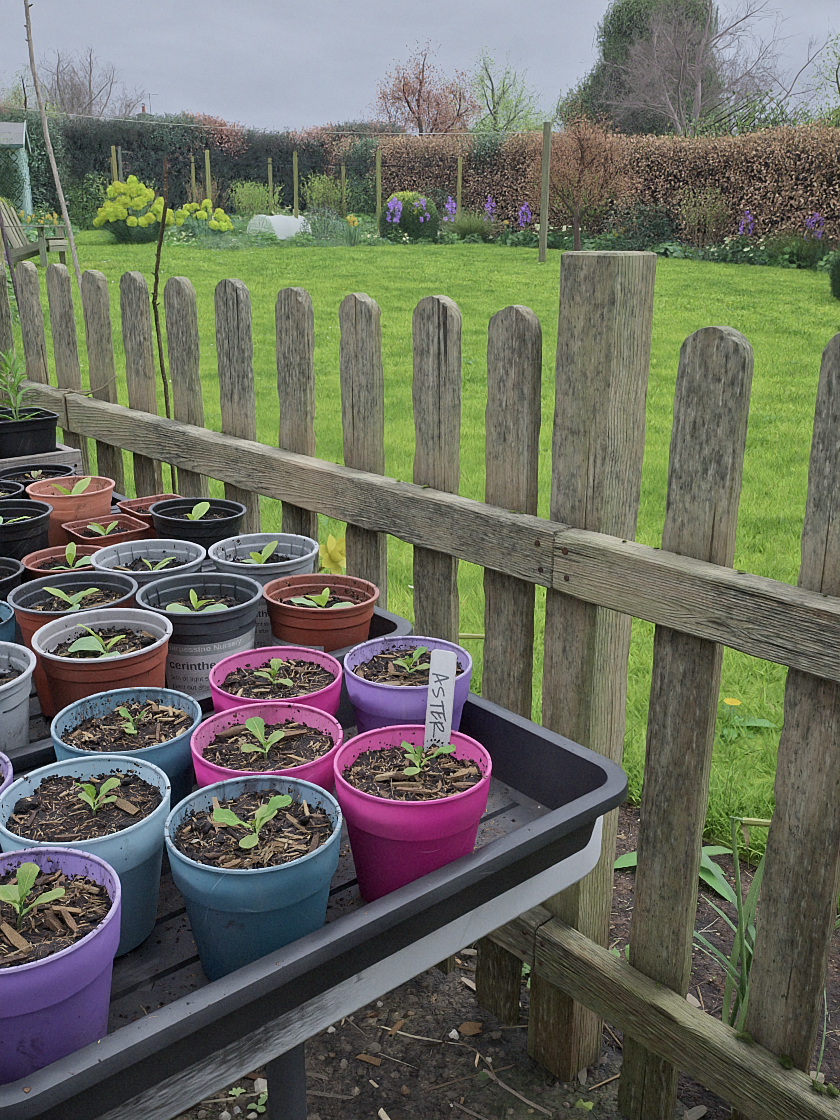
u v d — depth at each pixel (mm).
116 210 18604
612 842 1315
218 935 472
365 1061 1413
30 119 22696
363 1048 1436
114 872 449
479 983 1478
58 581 784
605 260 1064
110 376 1964
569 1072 1378
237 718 603
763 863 1265
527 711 1304
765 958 1095
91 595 787
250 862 464
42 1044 413
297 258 16593
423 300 1277
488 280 13952
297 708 606
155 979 498
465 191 23582
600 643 1195
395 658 695
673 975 1197
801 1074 1082
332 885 566
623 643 1227
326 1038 1455
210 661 727
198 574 787
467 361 8066
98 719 616
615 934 1668
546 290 12987
